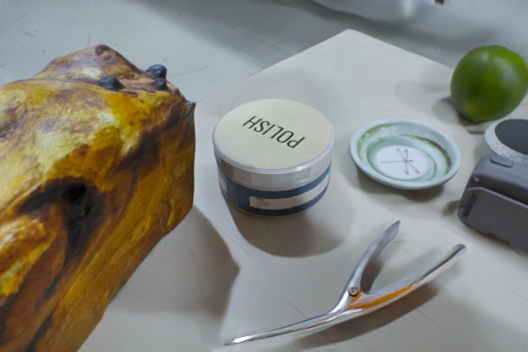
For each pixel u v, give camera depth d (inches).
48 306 9.35
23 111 9.52
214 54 98.69
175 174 12.72
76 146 8.83
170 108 11.27
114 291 11.94
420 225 13.85
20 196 8.09
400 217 14.12
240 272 12.72
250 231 13.86
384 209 14.40
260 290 12.25
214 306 11.92
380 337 11.13
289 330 10.84
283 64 21.87
